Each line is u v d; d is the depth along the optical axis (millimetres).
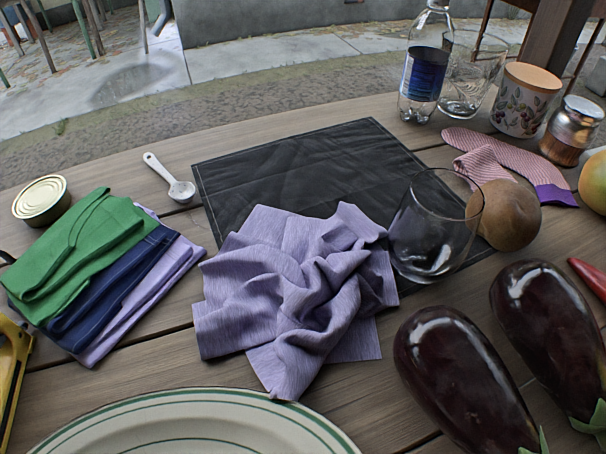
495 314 296
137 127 1998
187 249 374
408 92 525
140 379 296
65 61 3039
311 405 281
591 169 395
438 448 252
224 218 425
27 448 244
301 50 2729
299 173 480
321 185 463
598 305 328
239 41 2943
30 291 320
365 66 2488
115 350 316
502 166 490
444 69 486
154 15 3613
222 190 460
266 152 516
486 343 244
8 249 402
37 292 318
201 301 350
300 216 424
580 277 347
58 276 332
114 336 316
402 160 497
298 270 338
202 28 2788
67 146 1914
